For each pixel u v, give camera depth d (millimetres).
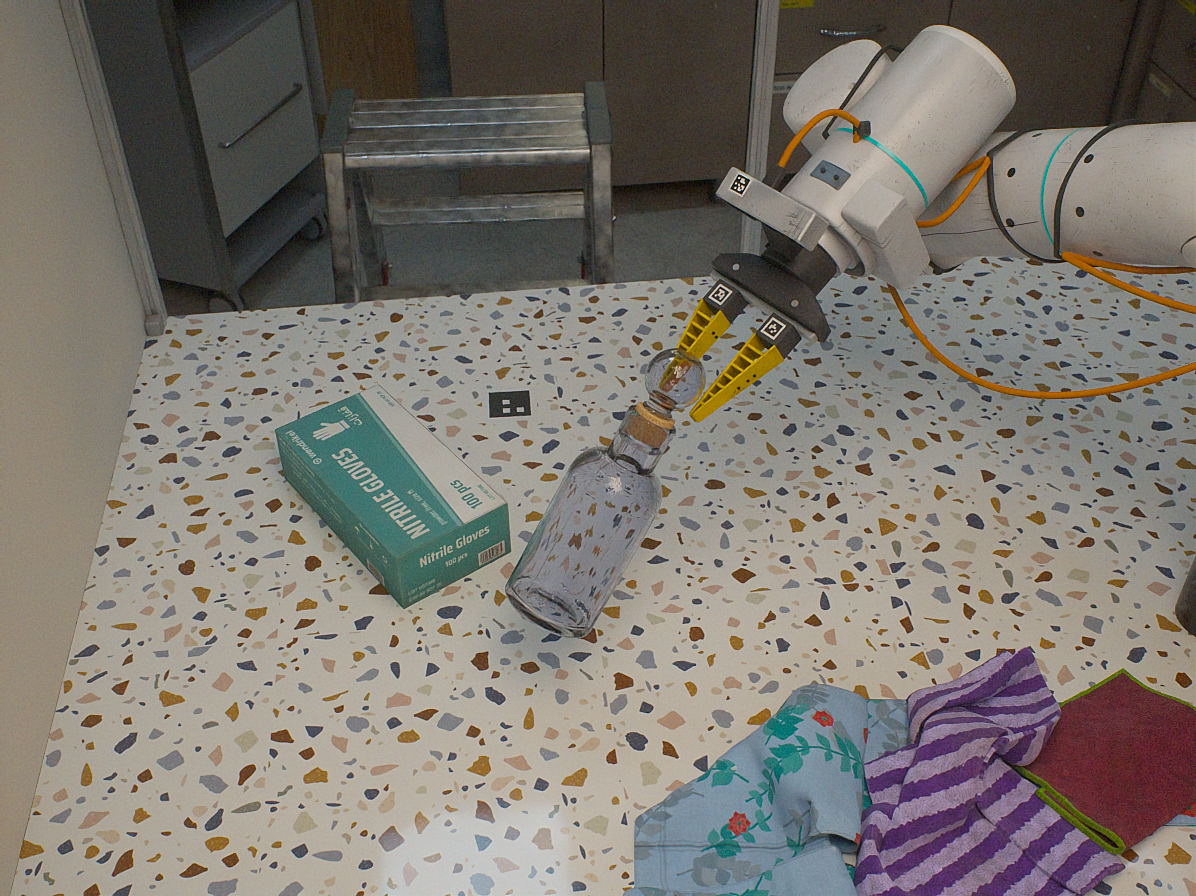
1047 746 1069
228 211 2743
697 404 1025
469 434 1396
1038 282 1617
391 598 1212
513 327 1549
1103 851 989
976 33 3047
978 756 1005
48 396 1166
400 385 1463
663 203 3297
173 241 2793
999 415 1415
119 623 1190
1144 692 1113
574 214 2206
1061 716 1092
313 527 1286
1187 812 1026
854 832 982
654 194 3332
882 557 1249
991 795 1029
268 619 1193
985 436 1388
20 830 1011
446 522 1194
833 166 1015
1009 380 1463
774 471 1346
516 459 1364
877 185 990
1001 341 1521
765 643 1166
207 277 2825
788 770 1006
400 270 3062
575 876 989
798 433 1394
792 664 1148
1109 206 951
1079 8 3041
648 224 3217
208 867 997
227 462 1363
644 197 3321
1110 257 988
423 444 1280
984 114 1021
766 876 974
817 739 1032
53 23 1277
